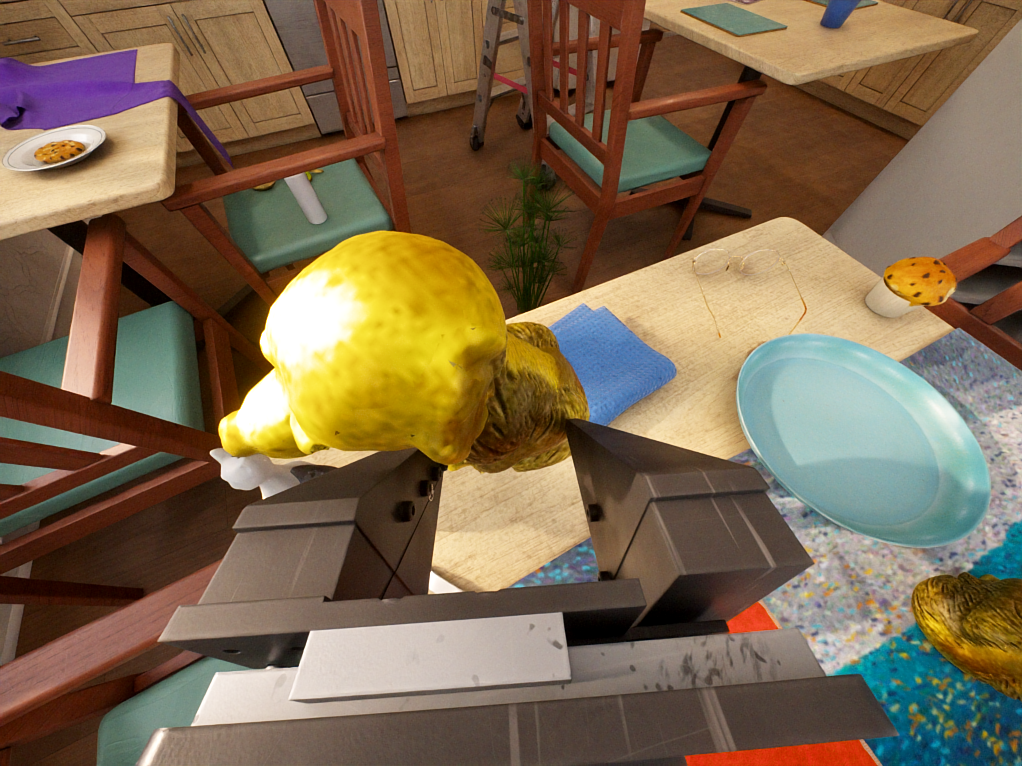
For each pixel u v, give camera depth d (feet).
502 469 0.544
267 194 3.549
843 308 1.533
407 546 0.315
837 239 4.866
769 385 1.292
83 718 1.530
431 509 0.414
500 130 7.334
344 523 0.220
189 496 3.465
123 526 3.319
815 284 1.609
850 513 1.058
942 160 3.603
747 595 0.226
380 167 3.283
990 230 3.090
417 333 0.166
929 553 1.018
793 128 7.401
